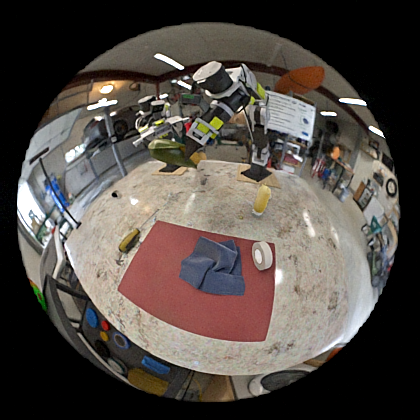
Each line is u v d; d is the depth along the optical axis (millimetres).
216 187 528
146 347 90
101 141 1920
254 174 589
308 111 655
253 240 313
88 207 1759
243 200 452
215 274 224
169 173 662
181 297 208
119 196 513
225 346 113
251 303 188
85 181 2783
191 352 101
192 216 400
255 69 928
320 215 363
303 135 983
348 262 569
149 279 235
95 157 2944
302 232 315
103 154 3336
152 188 561
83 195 2258
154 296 203
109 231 353
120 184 663
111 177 2945
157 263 271
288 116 889
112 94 1212
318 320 86
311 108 586
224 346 114
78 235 321
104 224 381
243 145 4386
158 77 1429
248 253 285
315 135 3490
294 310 146
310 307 131
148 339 112
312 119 713
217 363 74
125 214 423
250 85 125
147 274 245
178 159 238
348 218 1117
